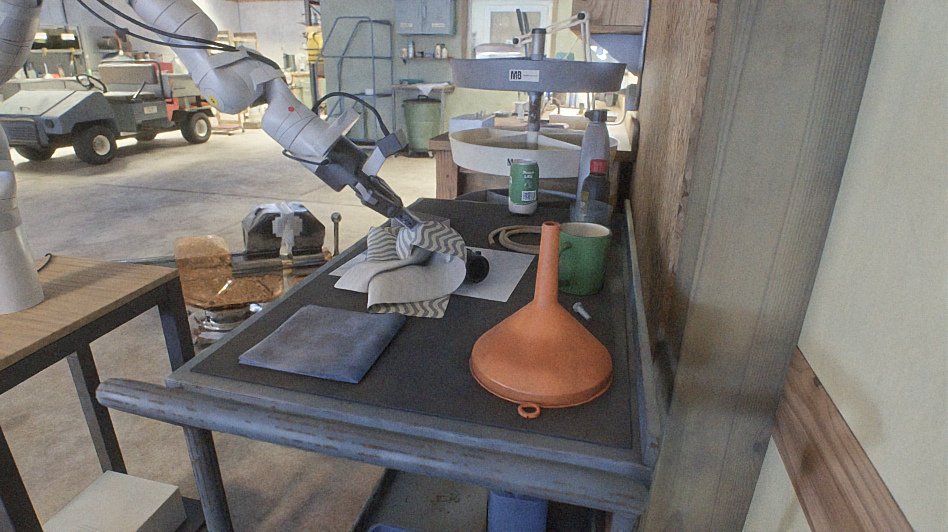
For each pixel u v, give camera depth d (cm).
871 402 47.5
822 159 58.3
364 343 62.3
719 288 66.2
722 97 59.9
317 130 75.6
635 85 197.6
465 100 675.6
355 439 38.1
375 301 72.4
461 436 49.5
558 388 53.1
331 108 722.7
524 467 35.6
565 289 78.9
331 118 727.8
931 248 41.1
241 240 360.8
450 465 36.4
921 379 40.6
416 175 574.0
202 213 421.3
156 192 484.3
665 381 79.0
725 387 70.7
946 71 41.0
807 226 61.1
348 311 70.4
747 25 55.5
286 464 162.5
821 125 57.1
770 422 70.9
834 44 54.1
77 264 106.8
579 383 53.8
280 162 632.0
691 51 79.2
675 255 80.0
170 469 158.5
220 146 740.3
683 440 75.0
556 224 55.1
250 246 230.7
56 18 795.2
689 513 79.2
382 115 708.9
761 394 69.8
